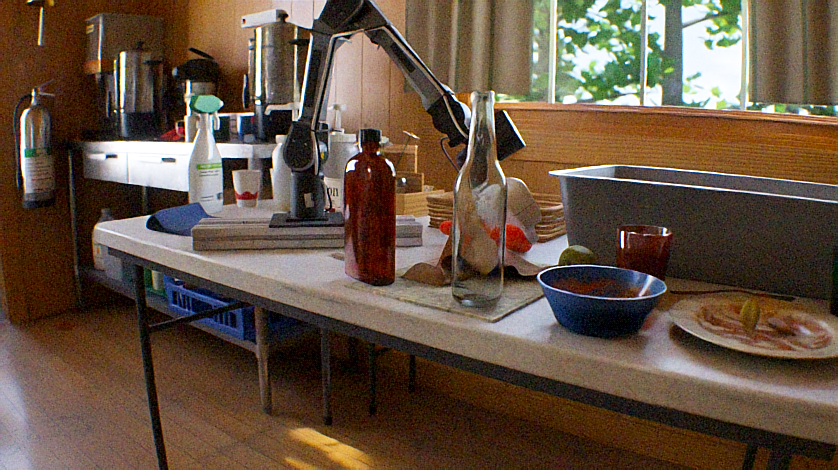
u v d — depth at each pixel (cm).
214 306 202.3
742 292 77.7
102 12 280.9
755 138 143.0
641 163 161.3
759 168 142.2
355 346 228.0
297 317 89.6
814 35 122.5
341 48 222.5
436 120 100.4
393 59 101.6
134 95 248.3
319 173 109.3
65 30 265.7
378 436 184.0
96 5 277.1
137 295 130.5
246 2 252.7
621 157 164.5
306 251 105.5
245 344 196.4
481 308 73.5
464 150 103.7
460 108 99.1
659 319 71.0
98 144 238.6
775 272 81.1
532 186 184.1
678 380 54.6
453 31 182.4
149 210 316.1
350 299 79.2
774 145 139.1
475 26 178.9
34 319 270.5
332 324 85.1
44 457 153.1
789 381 51.6
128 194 311.9
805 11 122.4
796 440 50.0
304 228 107.1
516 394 196.4
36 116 245.7
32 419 173.9
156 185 211.1
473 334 68.2
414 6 188.5
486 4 173.2
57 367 217.4
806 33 123.3
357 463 167.9
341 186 134.0
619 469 164.3
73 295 289.3
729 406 51.8
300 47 193.2
